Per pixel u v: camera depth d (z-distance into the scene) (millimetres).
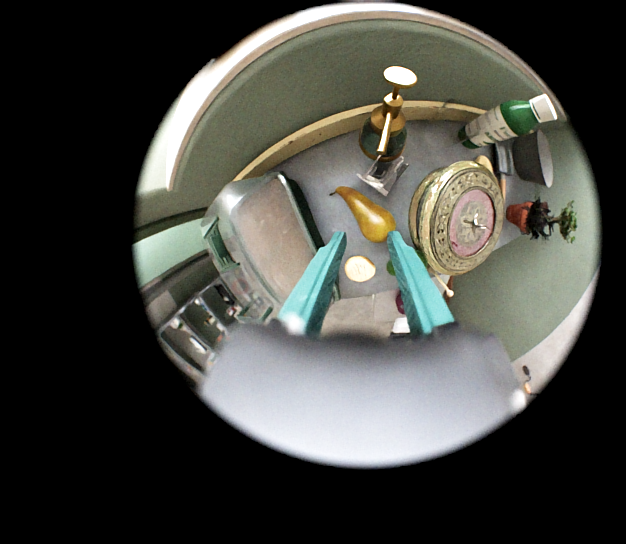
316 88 76
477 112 107
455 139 175
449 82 69
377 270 275
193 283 484
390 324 1585
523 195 196
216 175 114
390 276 281
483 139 121
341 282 288
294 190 181
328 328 1658
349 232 246
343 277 282
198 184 86
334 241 97
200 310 447
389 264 241
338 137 184
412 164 201
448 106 114
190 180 61
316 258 74
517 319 283
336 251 85
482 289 673
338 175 209
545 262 172
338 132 171
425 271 61
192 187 76
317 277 58
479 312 687
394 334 361
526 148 101
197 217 149
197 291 503
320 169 205
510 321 334
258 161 149
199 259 629
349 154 196
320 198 223
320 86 75
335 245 92
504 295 435
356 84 86
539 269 204
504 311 409
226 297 831
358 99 119
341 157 198
